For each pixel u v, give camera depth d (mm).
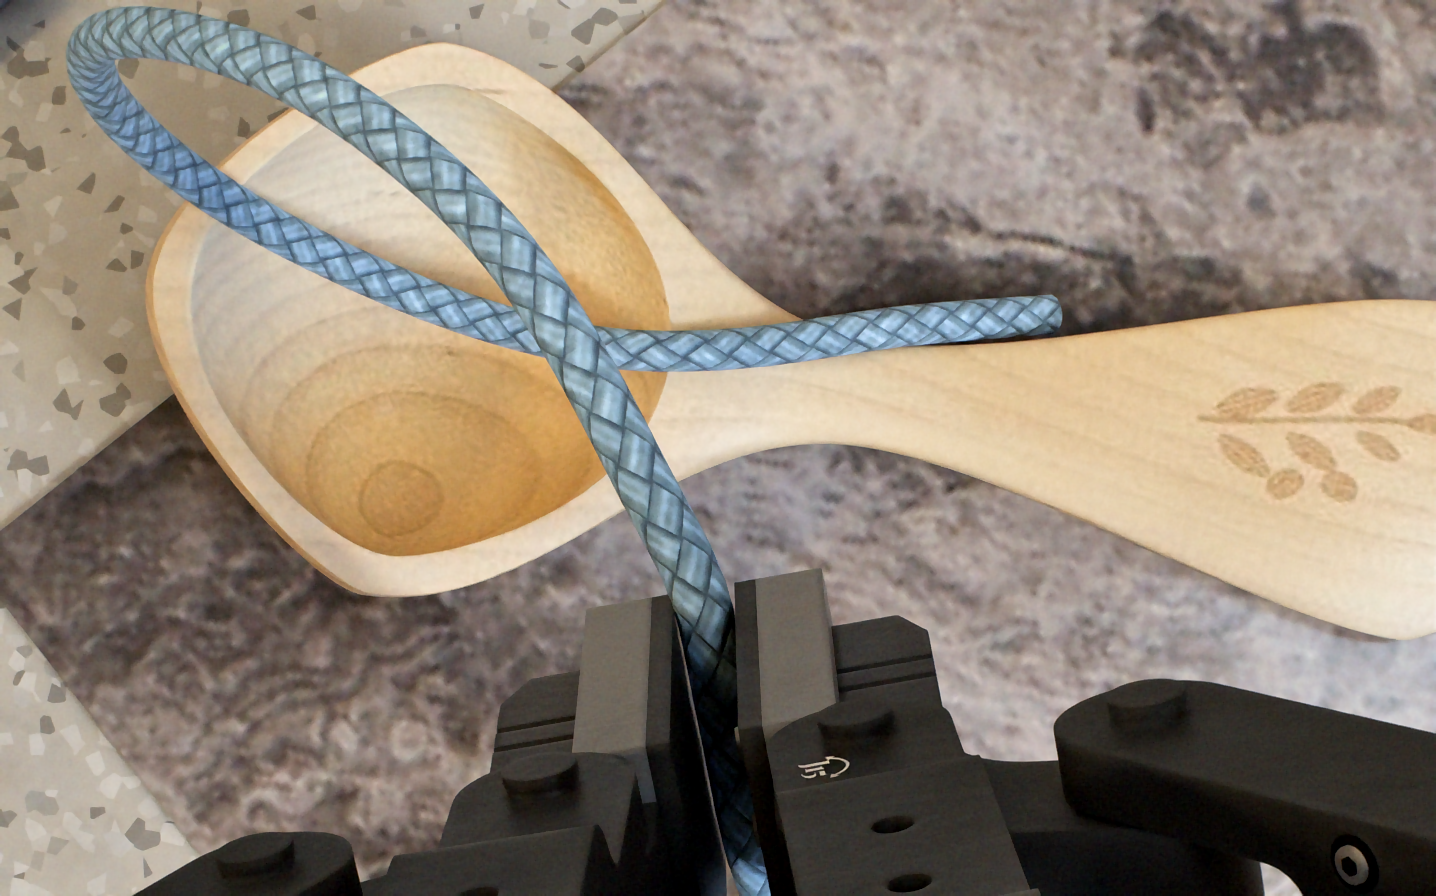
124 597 397
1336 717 219
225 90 397
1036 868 225
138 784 399
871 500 393
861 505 393
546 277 268
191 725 397
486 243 270
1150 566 391
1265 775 213
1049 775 233
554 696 266
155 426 397
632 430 266
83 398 399
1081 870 224
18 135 399
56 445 399
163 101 398
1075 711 229
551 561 395
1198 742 220
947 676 393
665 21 394
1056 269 392
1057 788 230
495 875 206
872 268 393
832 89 393
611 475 267
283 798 397
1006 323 381
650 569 394
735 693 268
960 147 392
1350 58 390
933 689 252
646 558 394
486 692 395
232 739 397
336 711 396
